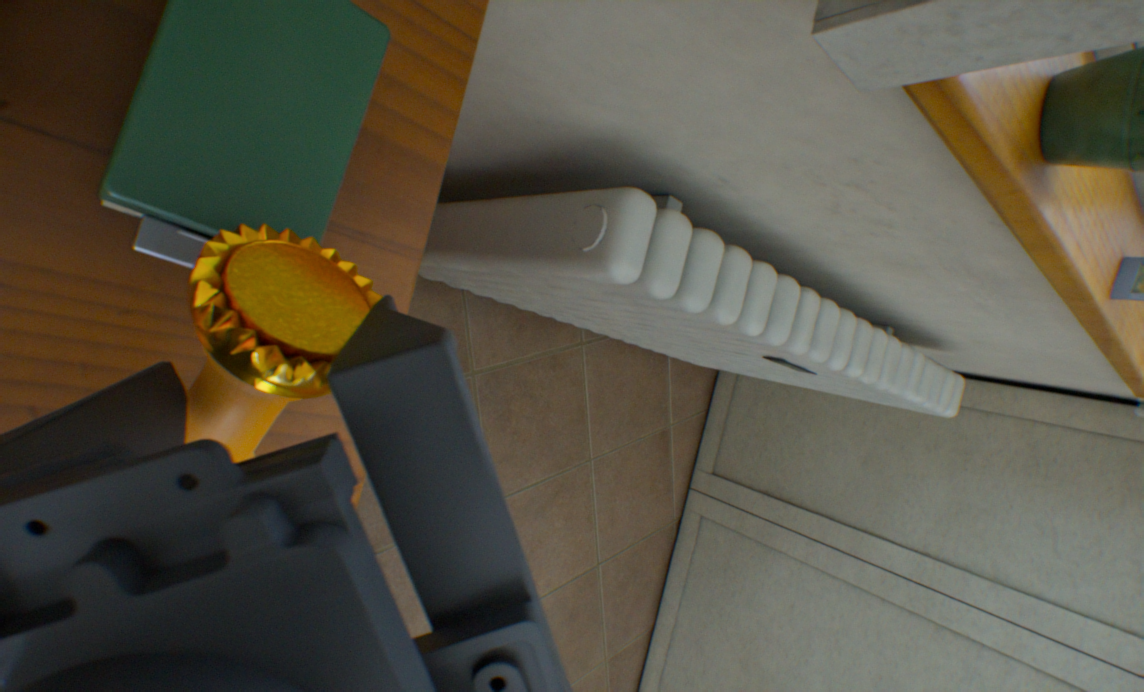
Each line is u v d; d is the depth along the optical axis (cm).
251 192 18.7
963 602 123.6
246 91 18.2
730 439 172.4
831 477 148.7
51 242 20.3
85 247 20.9
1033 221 39.8
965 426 129.4
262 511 7.7
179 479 7.9
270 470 8.3
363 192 26.7
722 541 167.8
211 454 7.8
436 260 72.5
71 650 7.7
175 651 7.9
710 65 36.9
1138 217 59.5
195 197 17.8
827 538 145.7
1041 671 112.4
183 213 17.6
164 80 16.9
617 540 163.5
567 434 145.9
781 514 155.6
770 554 156.5
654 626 180.0
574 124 51.5
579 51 39.3
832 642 140.9
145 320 22.3
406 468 10.1
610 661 169.4
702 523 173.8
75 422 12.9
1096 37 19.9
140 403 15.0
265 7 18.2
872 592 135.9
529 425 138.0
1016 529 119.4
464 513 10.5
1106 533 109.5
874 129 39.3
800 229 63.6
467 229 66.9
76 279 20.9
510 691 10.9
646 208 48.8
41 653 7.7
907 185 46.4
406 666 8.9
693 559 173.6
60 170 20.2
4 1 18.8
